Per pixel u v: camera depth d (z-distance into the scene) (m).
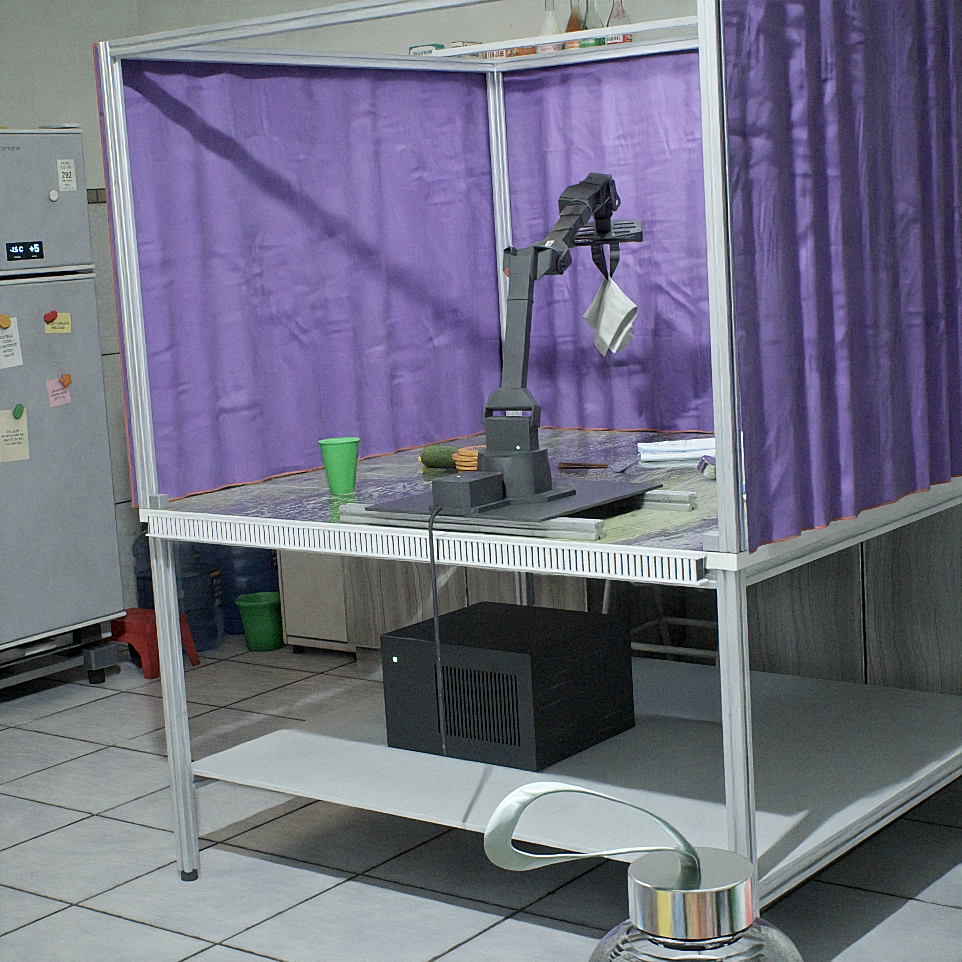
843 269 2.970
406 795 3.449
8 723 5.023
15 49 5.753
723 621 2.835
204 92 3.746
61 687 5.390
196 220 3.729
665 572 2.839
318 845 3.886
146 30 6.134
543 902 3.489
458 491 3.087
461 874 3.664
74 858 3.899
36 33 5.815
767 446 2.831
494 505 3.118
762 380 2.811
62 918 3.561
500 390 3.237
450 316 4.397
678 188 4.210
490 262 4.506
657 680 4.168
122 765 4.561
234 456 3.855
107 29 6.043
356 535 3.229
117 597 5.326
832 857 3.106
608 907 3.445
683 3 4.895
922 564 4.090
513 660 3.534
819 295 2.937
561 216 3.431
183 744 3.691
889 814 3.283
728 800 2.879
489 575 4.973
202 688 5.275
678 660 5.222
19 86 5.771
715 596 5.114
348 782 3.550
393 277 4.234
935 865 3.561
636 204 4.293
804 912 3.367
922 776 3.381
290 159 3.934
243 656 5.637
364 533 3.219
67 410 5.152
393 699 3.744
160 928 3.484
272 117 3.895
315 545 3.295
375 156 4.148
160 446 3.677
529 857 0.596
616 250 3.592
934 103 3.226
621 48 4.195
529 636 3.648
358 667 5.376
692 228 4.204
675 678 4.176
